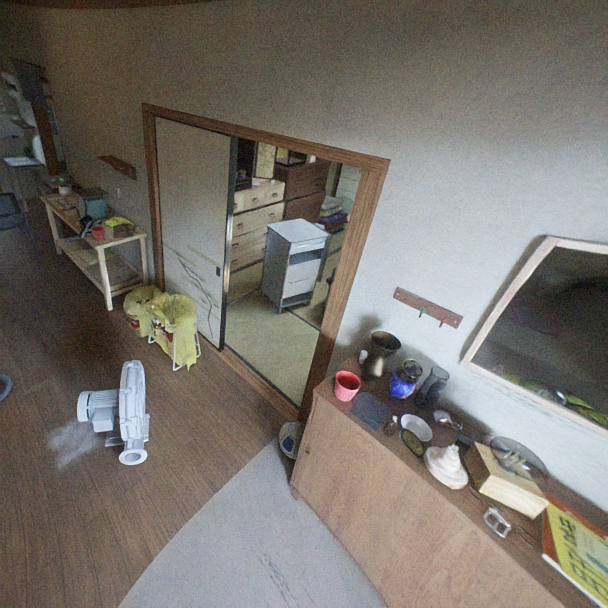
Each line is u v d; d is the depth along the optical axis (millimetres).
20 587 1720
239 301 3613
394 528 1440
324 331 1893
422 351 1492
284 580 1720
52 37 3415
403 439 1326
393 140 1312
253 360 2895
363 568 1679
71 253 3875
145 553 1761
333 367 1928
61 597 1683
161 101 2385
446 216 1256
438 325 1404
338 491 1637
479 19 1075
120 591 1677
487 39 1070
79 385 2574
